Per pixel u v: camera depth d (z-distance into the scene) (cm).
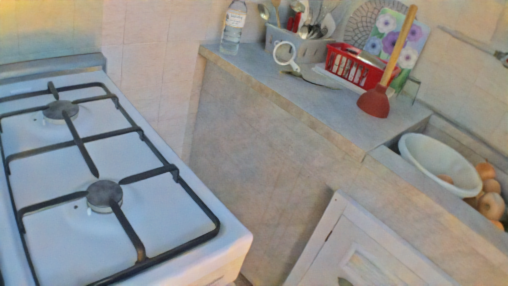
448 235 61.2
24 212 32.8
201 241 40.7
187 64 108.6
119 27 84.3
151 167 51.3
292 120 89.4
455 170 82.0
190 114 124.0
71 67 67.9
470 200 76.9
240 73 94.6
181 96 114.9
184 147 132.0
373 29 117.2
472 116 99.2
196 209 46.0
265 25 112.6
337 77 106.0
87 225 37.8
